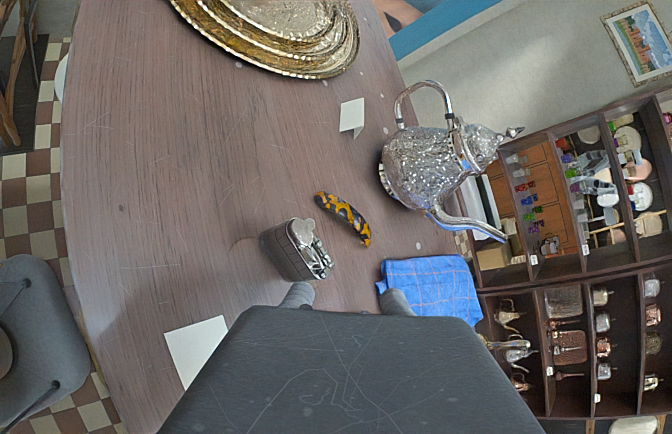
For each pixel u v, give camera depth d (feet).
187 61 0.872
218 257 0.830
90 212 0.594
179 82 0.841
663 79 3.221
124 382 0.547
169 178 0.773
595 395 4.122
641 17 3.158
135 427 0.521
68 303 2.234
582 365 4.797
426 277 1.378
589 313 4.132
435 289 1.373
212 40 0.902
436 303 1.352
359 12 1.761
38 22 1.956
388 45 1.900
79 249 0.556
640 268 3.505
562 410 4.629
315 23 1.359
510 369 5.925
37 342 1.563
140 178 0.711
